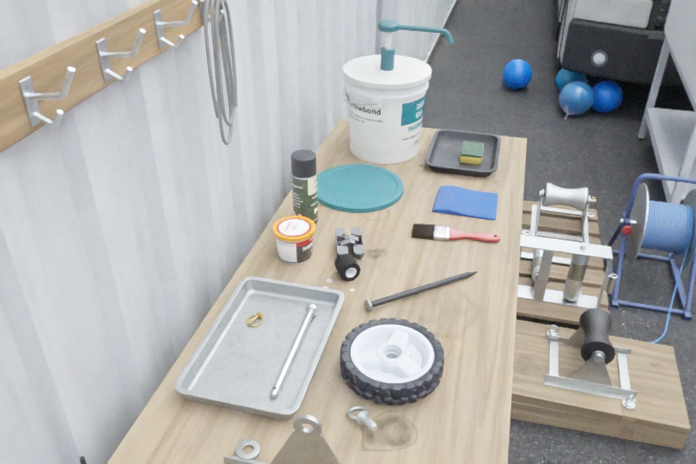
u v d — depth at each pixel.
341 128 2.224
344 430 1.143
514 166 1.992
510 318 1.396
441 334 1.353
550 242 2.509
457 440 1.126
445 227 1.669
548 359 2.372
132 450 1.106
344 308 1.422
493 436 1.134
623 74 4.304
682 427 2.114
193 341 1.332
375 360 1.216
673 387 2.258
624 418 2.159
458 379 1.246
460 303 1.438
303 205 1.652
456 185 1.890
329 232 1.677
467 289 1.480
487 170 1.905
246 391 1.213
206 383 1.230
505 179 1.921
